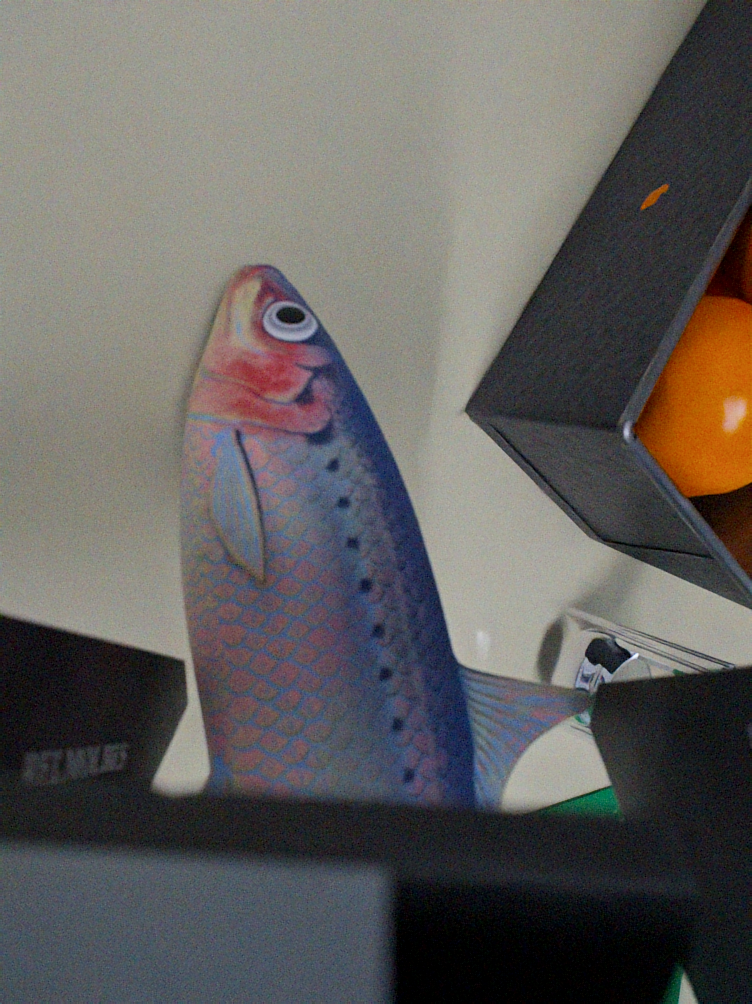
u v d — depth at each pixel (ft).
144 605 0.670
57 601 0.625
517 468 0.922
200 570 0.422
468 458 0.872
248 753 0.380
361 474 0.454
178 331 0.651
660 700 0.347
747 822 0.262
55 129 0.572
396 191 0.760
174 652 0.693
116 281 0.615
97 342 0.613
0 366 0.574
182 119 0.626
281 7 0.661
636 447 0.597
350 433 0.464
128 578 0.657
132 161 0.608
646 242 0.747
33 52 0.556
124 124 0.600
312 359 0.484
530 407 0.738
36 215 0.573
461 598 0.899
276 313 0.497
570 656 0.932
